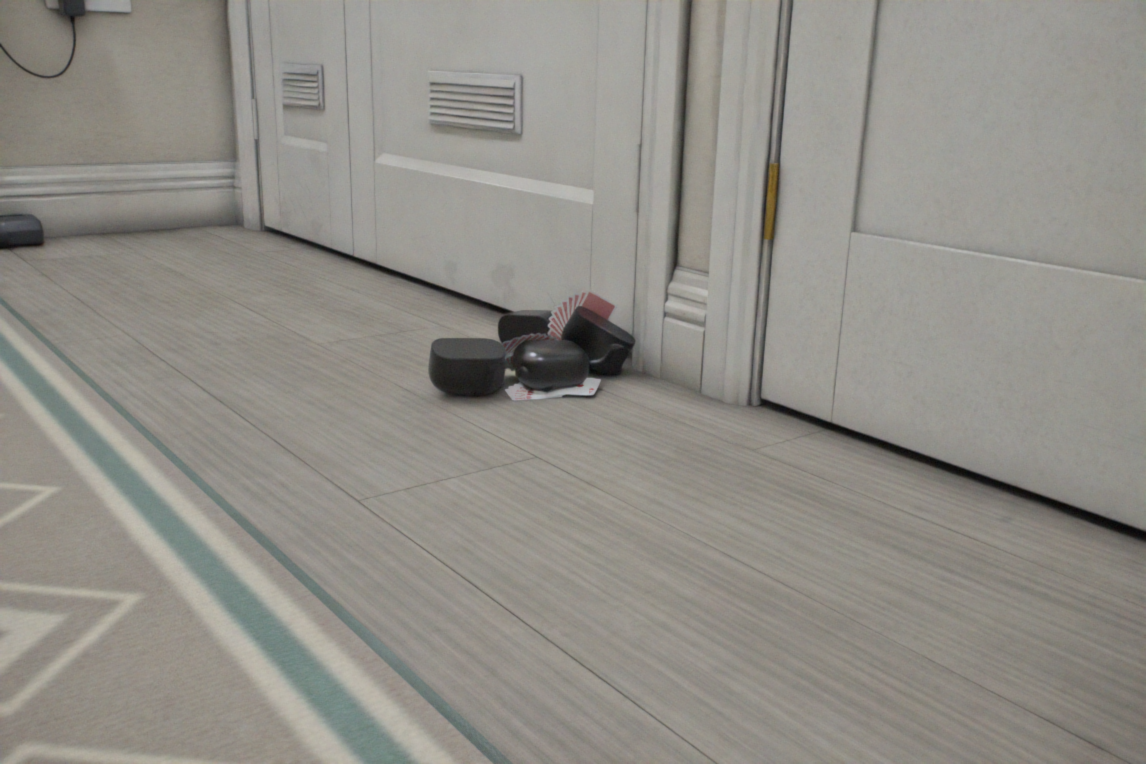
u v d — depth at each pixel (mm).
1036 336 873
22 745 552
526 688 619
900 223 966
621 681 628
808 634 685
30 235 1911
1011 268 881
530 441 1016
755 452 1003
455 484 909
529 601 717
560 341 1188
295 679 613
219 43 2142
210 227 2187
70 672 616
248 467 936
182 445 984
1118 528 858
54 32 1964
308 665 627
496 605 711
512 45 1402
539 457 976
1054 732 593
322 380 1189
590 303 1240
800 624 697
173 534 792
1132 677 649
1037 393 880
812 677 637
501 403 1126
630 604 716
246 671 620
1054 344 862
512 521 840
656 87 1160
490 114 1456
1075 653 673
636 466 960
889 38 946
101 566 741
